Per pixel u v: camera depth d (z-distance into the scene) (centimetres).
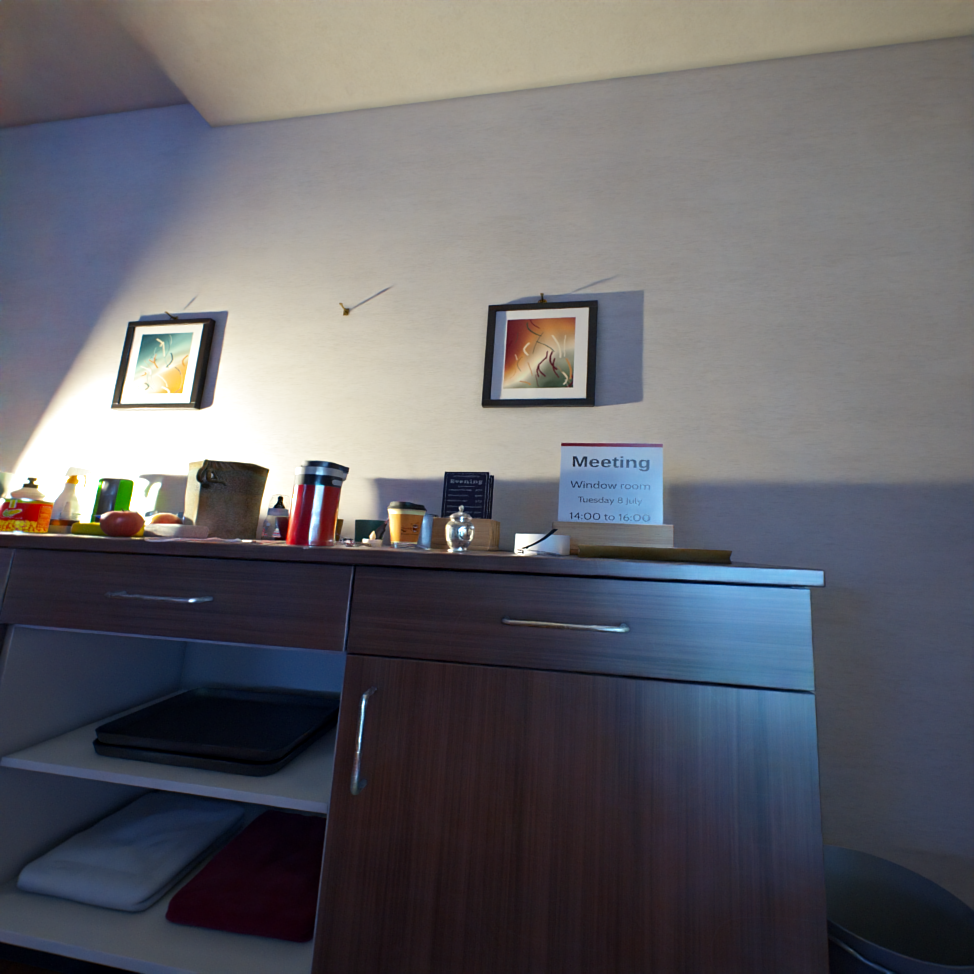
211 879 81.0
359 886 64.7
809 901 56.3
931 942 76.2
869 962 64.5
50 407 146.2
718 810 59.5
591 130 132.4
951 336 107.6
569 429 118.2
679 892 58.6
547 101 136.4
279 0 118.0
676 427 114.0
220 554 76.1
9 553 83.8
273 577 74.8
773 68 126.7
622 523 94.5
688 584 64.7
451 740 66.1
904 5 113.7
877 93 120.7
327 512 79.3
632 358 118.8
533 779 63.6
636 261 123.3
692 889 58.4
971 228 111.1
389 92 141.1
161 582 77.9
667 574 64.5
